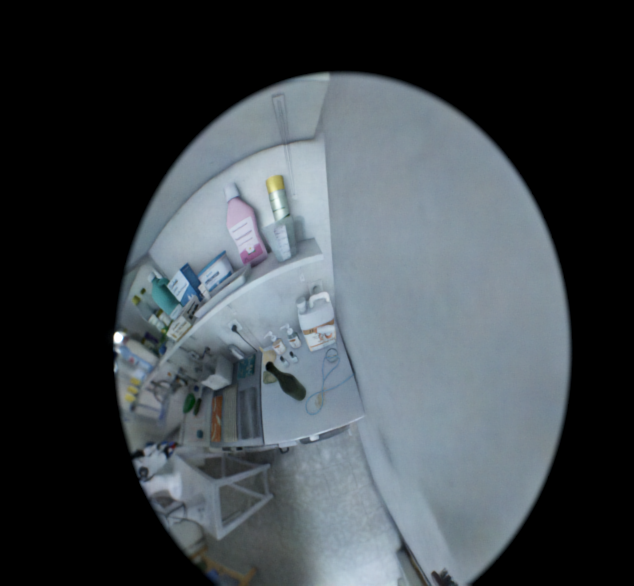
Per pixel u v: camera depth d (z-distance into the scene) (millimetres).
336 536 608
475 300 52
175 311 182
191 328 212
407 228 94
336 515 747
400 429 237
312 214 330
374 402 410
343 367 643
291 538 546
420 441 160
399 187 71
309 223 355
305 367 648
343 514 752
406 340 169
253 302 511
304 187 237
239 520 293
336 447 1130
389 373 252
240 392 528
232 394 545
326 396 576
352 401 561
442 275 78
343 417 528
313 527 657
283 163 145
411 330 152
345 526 675
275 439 469
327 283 625
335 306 777
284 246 254
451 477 80
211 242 198
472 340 62
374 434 505
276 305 598
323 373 631
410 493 196
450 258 62
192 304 208
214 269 227
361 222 178
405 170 51
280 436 478
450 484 79
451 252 59
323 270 556
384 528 622
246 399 525
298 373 633
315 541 561
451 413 94
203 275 208
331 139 97
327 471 1002
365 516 727
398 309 170
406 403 200
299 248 341
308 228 370
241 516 332
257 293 489
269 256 352
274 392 582
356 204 164
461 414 79
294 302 637
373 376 365
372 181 98
